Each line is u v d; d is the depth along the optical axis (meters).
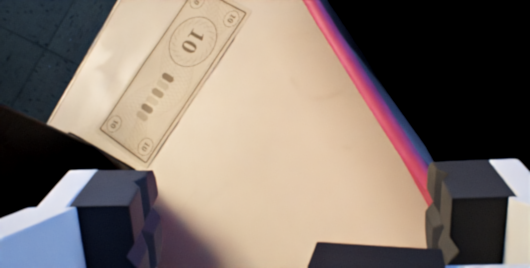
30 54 1.854
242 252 0.446
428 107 0.418
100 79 0.540
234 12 0.512
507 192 0.091
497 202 0.090
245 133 0.474
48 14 1.878
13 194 0.452
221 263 0.449
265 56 0.489
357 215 0.425
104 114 0.527
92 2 1.830
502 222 0.091
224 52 0.504
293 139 0.459
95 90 0.539
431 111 0.416
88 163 0.503
